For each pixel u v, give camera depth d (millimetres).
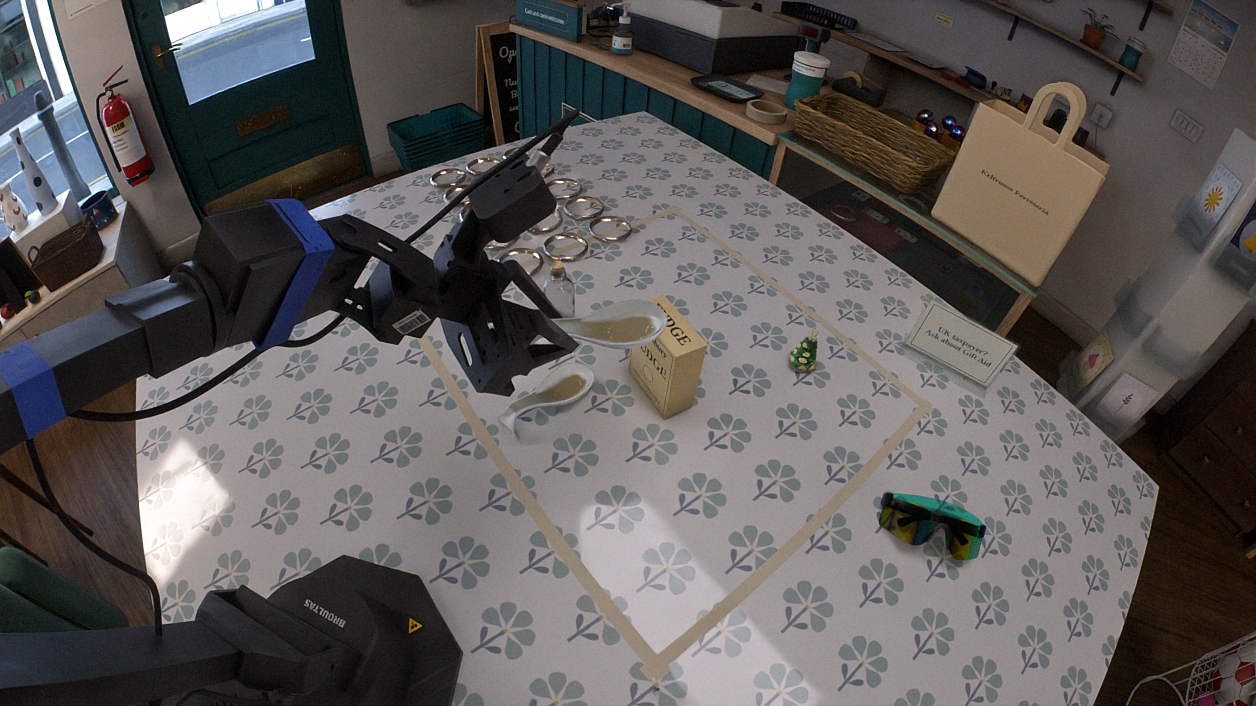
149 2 1105
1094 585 467
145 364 140
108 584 896
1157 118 1422
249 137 1846
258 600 265
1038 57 1728
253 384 540
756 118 1043
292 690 220
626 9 1216
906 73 2277
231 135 1770
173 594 348
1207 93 1182
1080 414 664
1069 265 2069
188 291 165
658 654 410
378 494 477
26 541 839
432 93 2384
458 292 326
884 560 489
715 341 679
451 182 893
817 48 1243
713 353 664
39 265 971
